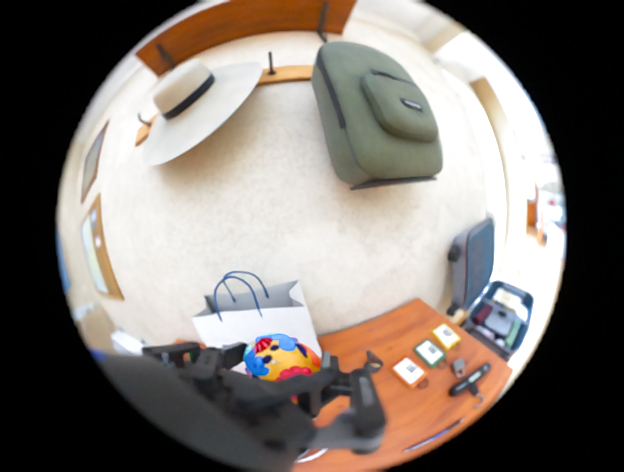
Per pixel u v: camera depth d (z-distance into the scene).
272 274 0.357
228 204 0.317
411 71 0.314
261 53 0.238
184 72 0.094
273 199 0.332
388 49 0.278
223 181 0.307
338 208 0.357
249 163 0.311
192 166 0.285
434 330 0.258
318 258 0.368
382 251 0.393
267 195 0.329
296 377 0.050
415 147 0.186
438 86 0.343
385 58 0.143
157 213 0.280
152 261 0.292
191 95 0.153
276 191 0.330
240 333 0.220
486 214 0.513
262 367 0.080
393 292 0.427
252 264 0.346
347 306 0.405
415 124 0.154
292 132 0.313
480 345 0.108
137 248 0.273
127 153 0.203
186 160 0.278
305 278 0.371
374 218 0.375
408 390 0.128
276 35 0.215
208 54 0.185
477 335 0.210
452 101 0.369
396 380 0.170
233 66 0.217
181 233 0.304
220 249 0.328
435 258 0.443
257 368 0.079
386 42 0.263
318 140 0.325
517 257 0.467
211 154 0.290
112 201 0.210
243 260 0.341
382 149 0.180
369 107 0.164
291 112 0.304
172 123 0.182
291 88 0.289
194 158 0.282
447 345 0.186
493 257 0.391
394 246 0.398
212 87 0.184
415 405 0.080
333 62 0.143
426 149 0.190
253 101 0.282
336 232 0.365
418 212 0.397
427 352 0.203
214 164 0.296
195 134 0.195
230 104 0.199
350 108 0.168
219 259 0.331
